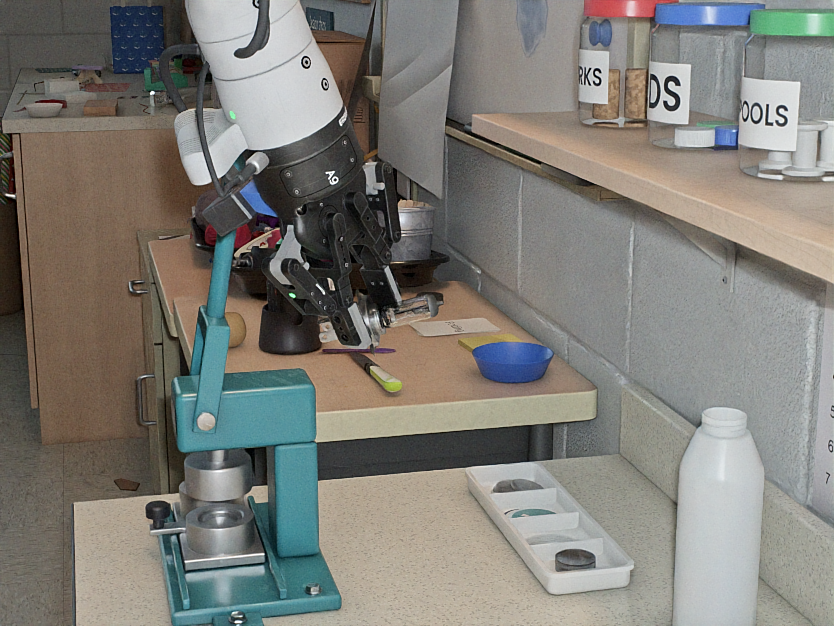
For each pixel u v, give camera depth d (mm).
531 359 1751
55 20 5211
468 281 2231
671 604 1175
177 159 3629
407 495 1416
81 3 5219
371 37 2654
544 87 1775
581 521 1317
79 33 5245
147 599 1187
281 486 1215
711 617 1092
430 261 2116
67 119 3541
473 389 1664
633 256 1569
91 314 3669
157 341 2781
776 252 777
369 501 1401
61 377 3689
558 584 1188
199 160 881
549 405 1647
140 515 1367
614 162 1028
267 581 1189
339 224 946
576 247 1737
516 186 1958
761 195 882
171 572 1207
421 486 1441
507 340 1851
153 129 3597
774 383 1256
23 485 3434
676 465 1383
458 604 1177
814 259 737
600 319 1671
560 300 1807
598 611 1163
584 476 1467
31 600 2816
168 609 1169
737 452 1067
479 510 1377
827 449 1169
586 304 1714
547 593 1196
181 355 2738
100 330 3684
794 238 756
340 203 960
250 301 2097
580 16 1636
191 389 1188
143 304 3135
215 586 1179
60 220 3595
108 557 1271
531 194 1897
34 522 3207
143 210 3639
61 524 3196
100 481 3458
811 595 1136
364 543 1300
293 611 1155
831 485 1166
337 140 913
